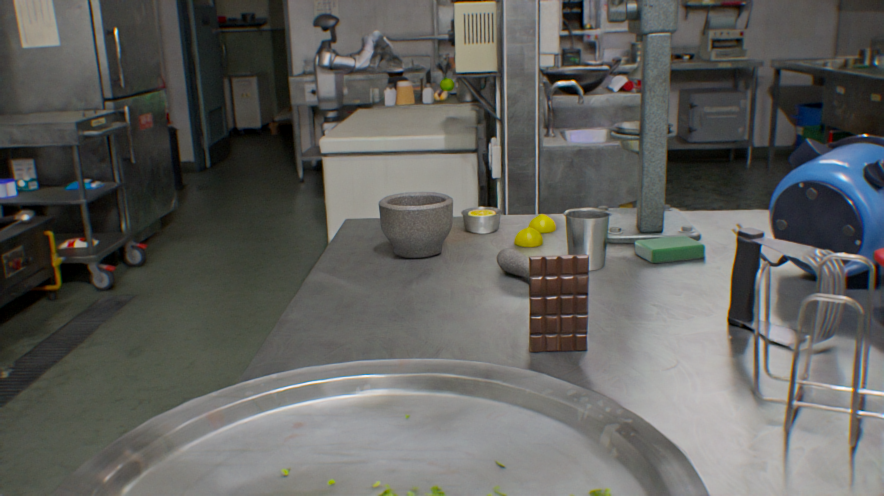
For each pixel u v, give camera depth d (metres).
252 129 10.321
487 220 1.545
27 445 2.712
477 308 1.165
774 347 0.998
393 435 0.818
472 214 1.566
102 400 3.018
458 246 1.480
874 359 0.954
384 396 0.902
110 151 4.651
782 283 1.223
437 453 0.781
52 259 4.050
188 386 3.108
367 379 0.908
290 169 7.545
